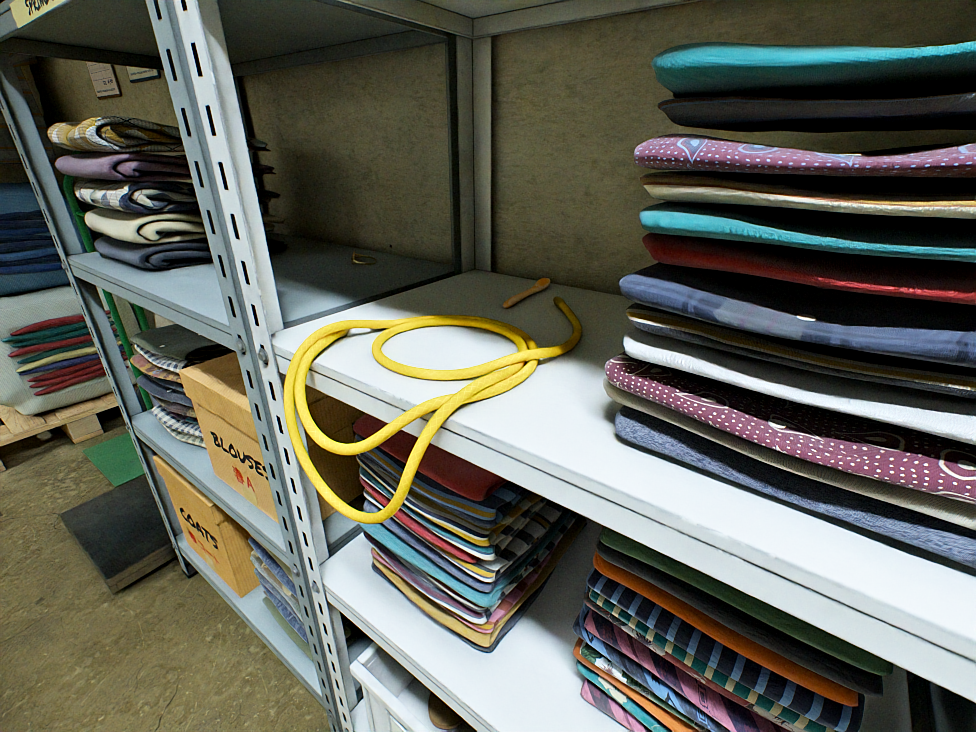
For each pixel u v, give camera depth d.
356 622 0.675
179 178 0.832
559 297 0.657
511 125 0.746
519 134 0.743
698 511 0.290
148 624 1.206
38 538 1.472
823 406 0.261
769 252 0.282
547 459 0.338
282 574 0.944
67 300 1.856
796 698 0.373
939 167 0.197
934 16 0.448
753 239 0.252
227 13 0.677
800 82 0.231
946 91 0.274
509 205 0.799
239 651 1.141
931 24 0.451
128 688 1.065
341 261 0.928
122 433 2.008
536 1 0.618
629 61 0.615
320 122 1.013
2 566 1.376
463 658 0.601
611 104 0.646
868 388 0.272
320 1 0.539
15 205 1.725
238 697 1.046
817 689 0.363
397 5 0.588
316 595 0.731
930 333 0.228
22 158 0.880
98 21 0.727
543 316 0.625
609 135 0.661
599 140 0.672
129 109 1.547
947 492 0.236
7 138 1.748
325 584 0.703
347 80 0.924
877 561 0.256
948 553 0.246
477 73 0.733
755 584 0.271
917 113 0.213
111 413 2.159
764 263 0.261
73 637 1.176
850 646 0.343
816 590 0.251
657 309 0.317
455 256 0.844
